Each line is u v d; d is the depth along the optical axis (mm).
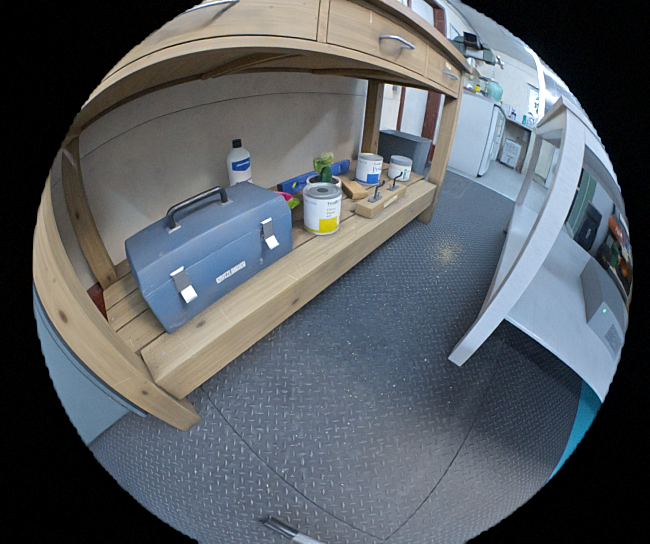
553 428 401
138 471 291
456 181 1869
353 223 739
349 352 673
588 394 417
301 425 510
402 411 544
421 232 1173
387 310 795
